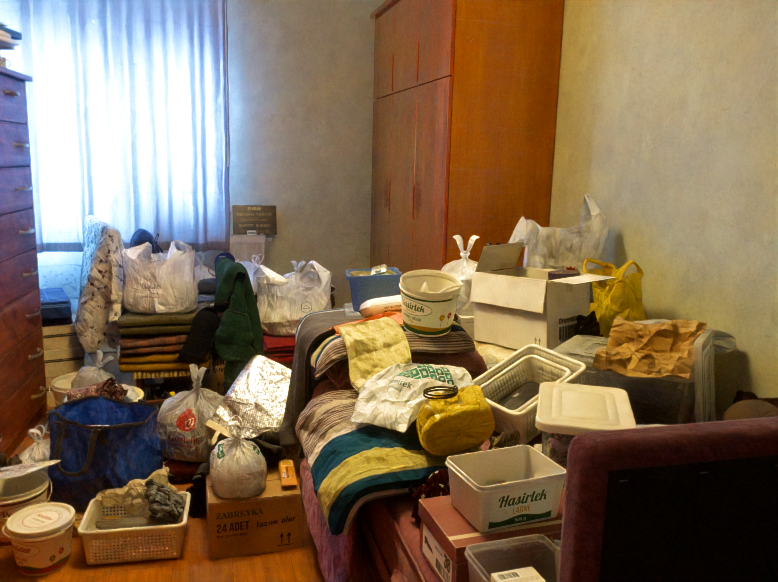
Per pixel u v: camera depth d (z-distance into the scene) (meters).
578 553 0.747
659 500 0.745
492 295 2.475
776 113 2.070
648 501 0.742
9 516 2.342
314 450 1.841
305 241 4.807
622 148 2.840
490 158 3.314
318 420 1.891
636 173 2.751
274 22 4.494
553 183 3.412
